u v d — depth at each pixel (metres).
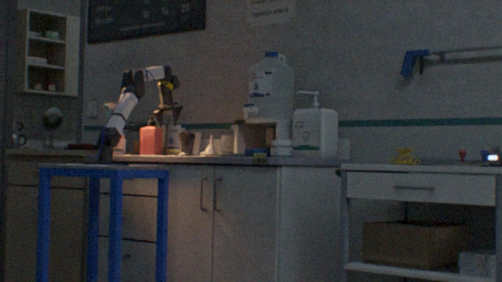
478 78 3.136
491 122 3.094
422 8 3.311
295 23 3.747
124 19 4.549
